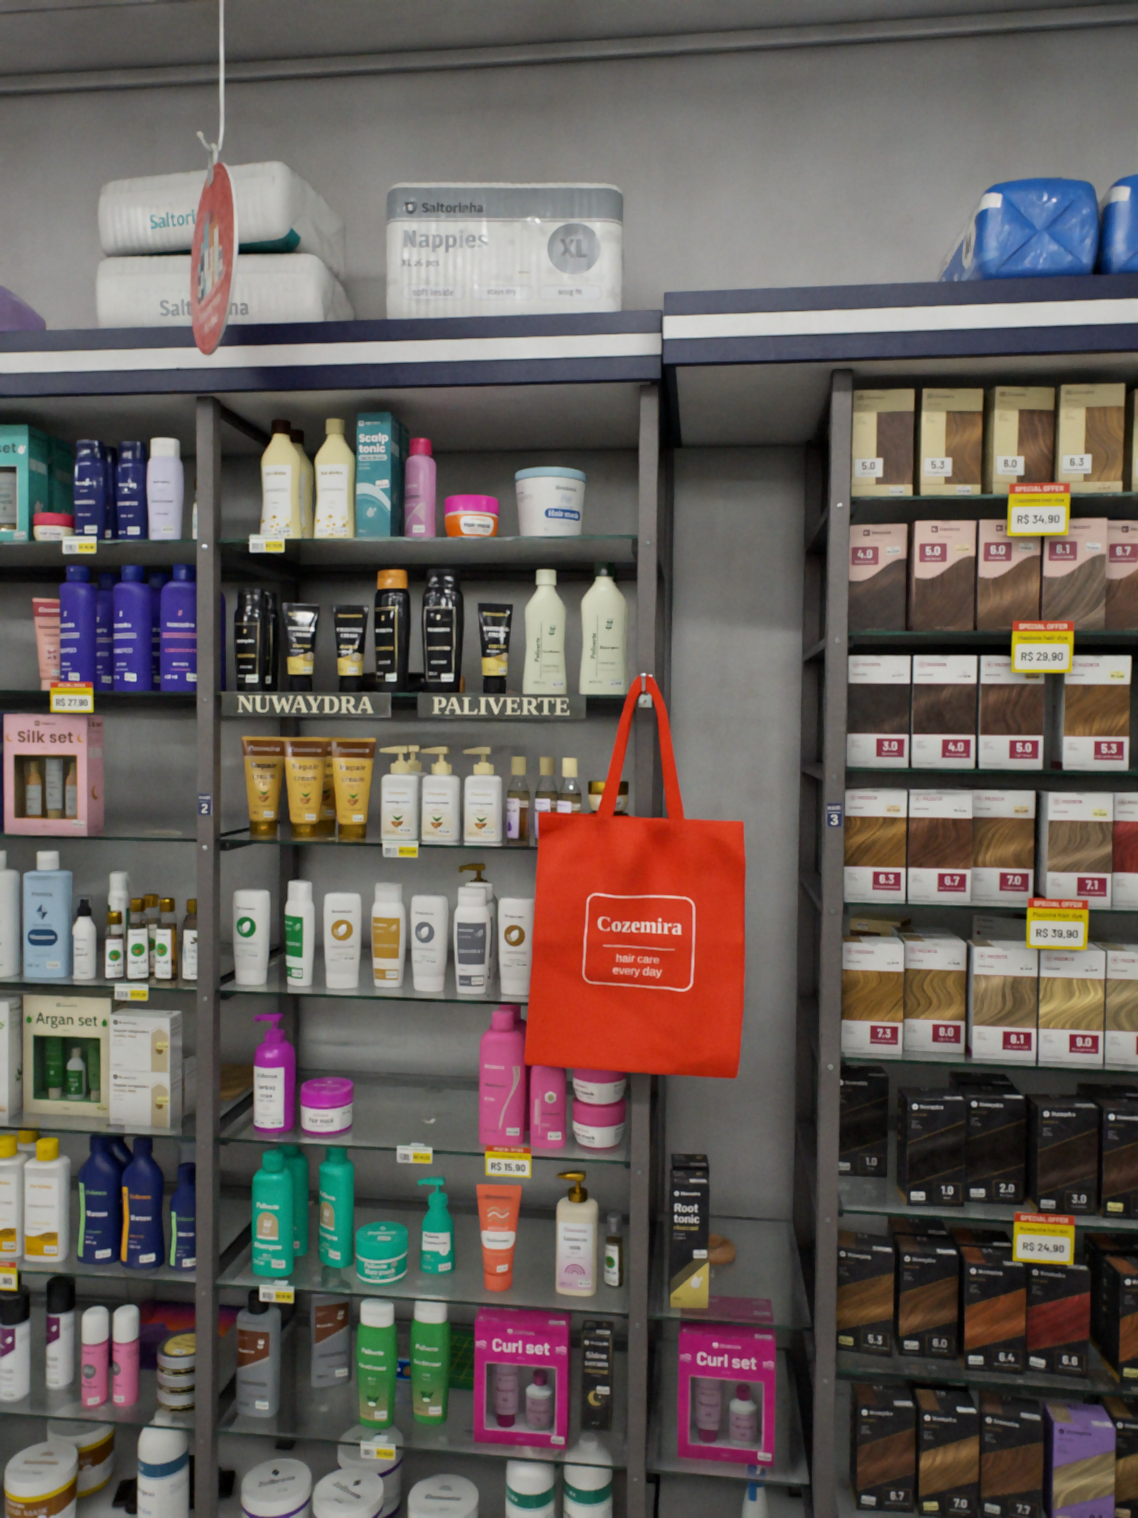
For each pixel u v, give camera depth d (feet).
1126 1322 5.594
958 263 5.708
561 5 6.751
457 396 6.058
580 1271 6.142
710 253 7.097
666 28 6.961
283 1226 6.326
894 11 6.782
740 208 7.066
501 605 6.195
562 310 6.040
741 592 7.096
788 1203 7.172
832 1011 5.622
